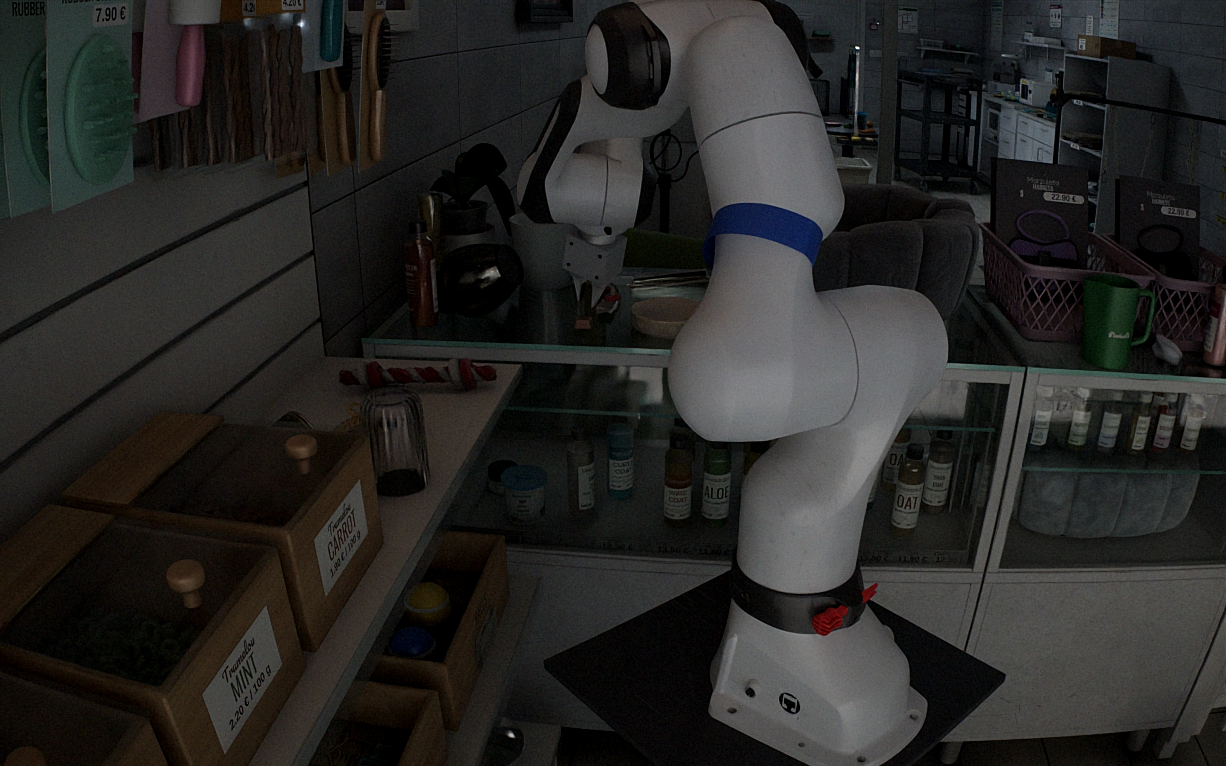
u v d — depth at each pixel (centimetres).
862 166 497.5
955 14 925.9
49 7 45.2
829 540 73.1
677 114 97.9
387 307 158.0
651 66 75.9
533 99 263.7
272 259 109.8
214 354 97.0
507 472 162.6
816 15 1338.1
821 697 73.5
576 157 117.0
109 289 76.2
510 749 142.9
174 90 66.2
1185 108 463.0
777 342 65.3
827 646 74.8
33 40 49.7
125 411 79.9
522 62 246.4
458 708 105.5
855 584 76.5
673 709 81.3
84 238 71.5
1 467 62.1
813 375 66.0
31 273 64.5
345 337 140.2
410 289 142.5
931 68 955.7
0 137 50.7
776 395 65.3
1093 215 600.4
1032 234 157.1
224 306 99.7
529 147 262.8
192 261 90.9
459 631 107.3
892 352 69.0
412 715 98.3
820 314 67.3
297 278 117.4
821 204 68.4
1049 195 155.7
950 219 139.2
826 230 70.2
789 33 79.6
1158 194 152.3
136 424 81.9
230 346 100.6
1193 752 157.0
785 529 73.1
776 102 68.7
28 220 63.3
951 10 924.9
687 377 66.4
